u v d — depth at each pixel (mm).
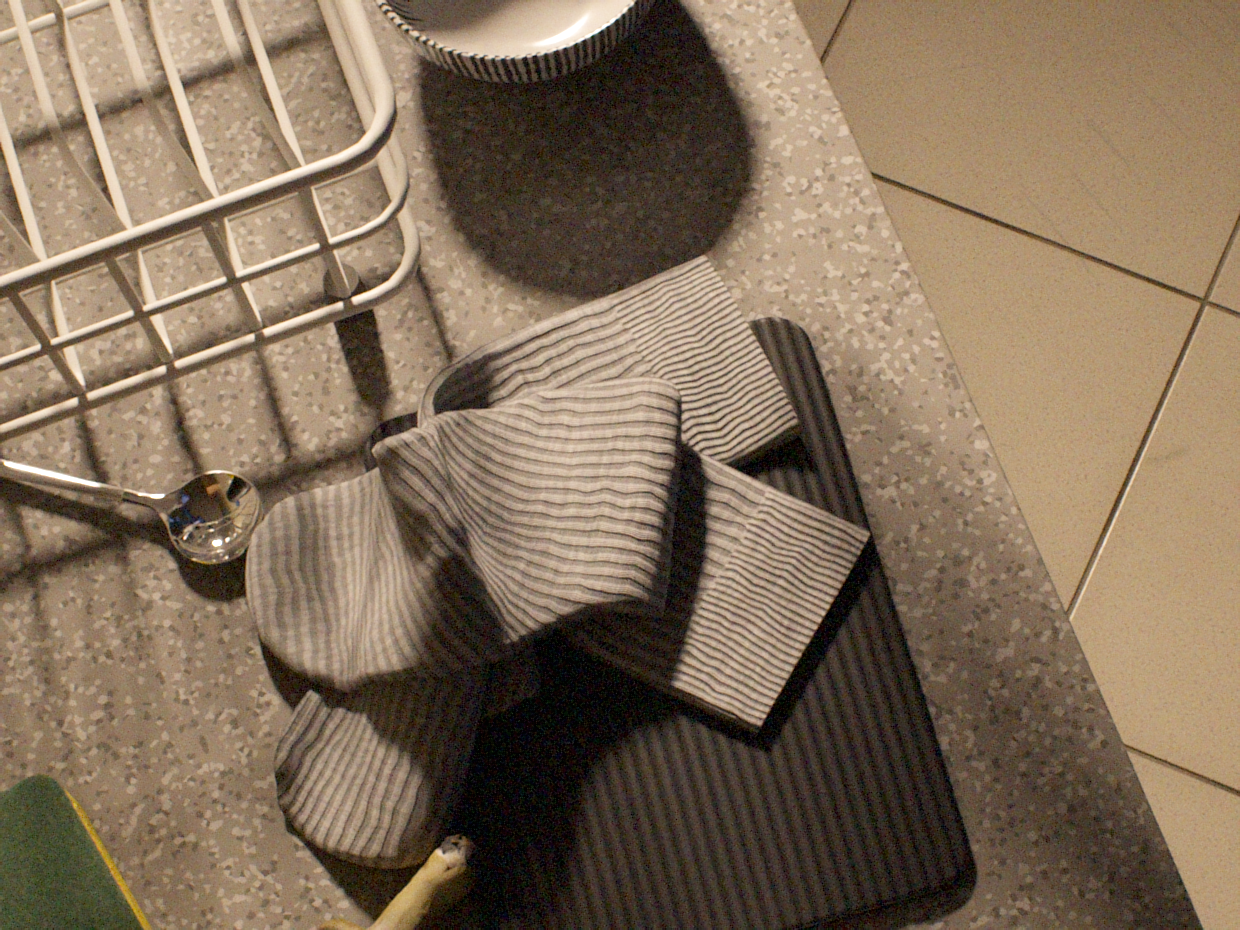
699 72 1026
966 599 948
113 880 902
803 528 952
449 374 967
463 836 914
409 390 989
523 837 926
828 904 911
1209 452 1930
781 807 923
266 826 937
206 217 879
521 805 930
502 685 933
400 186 933
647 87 1025
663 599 938
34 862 905
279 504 969
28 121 1039
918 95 2042
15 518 983
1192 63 2036
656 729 936
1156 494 1922
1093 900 909
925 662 941
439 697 918
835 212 1002
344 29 1043
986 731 931
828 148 1011
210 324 1004
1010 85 2040
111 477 986
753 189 1007
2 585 975
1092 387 1953
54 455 991
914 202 2012
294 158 978
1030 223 2000
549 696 942
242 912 928
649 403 953
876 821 919
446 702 918
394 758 920
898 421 972
